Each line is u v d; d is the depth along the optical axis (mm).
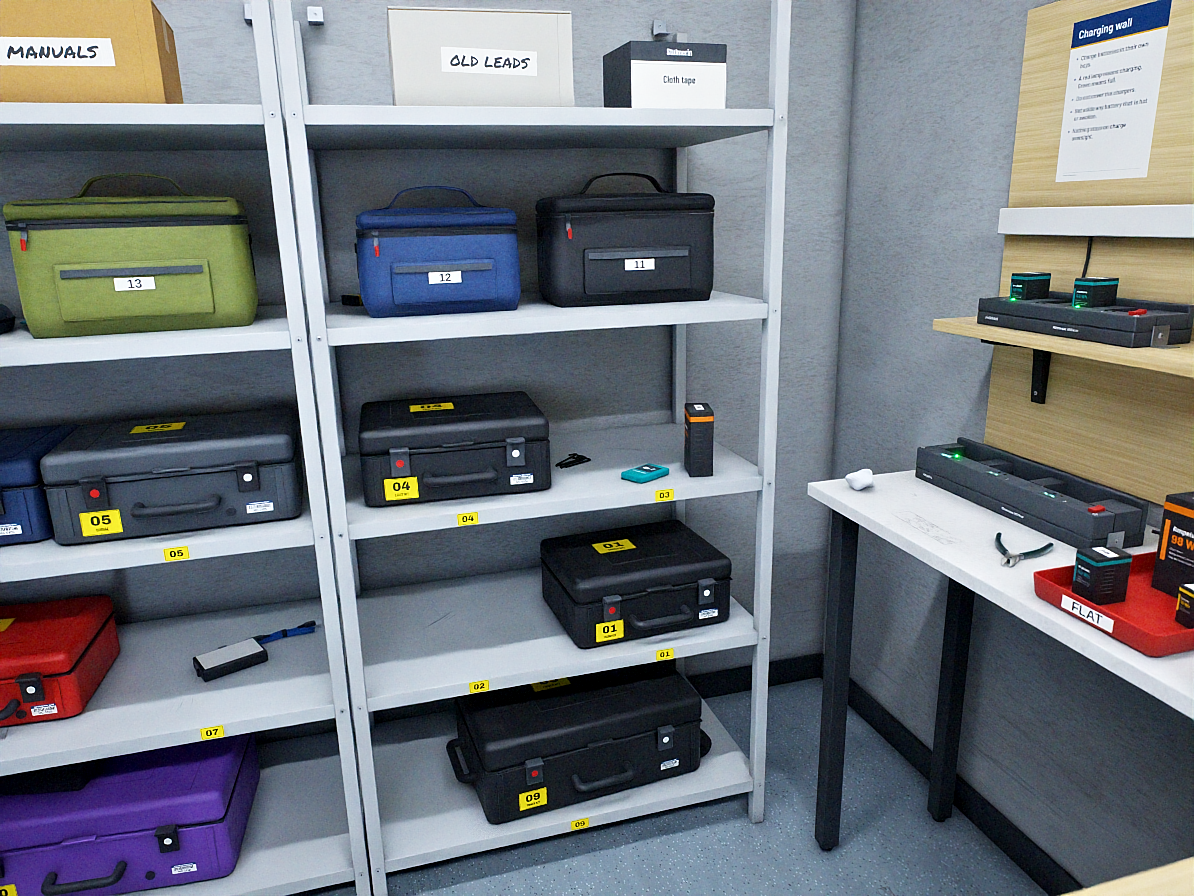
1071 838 1695
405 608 2009
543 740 1811
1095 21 1449
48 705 1571
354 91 1843
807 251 2240
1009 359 1715
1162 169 1358
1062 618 1125
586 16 1938
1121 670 1025
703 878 1824
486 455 1645
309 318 1428
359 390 2005
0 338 1430
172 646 1856
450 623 1928
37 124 1262
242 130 1416
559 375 2134
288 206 1376
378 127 1424
